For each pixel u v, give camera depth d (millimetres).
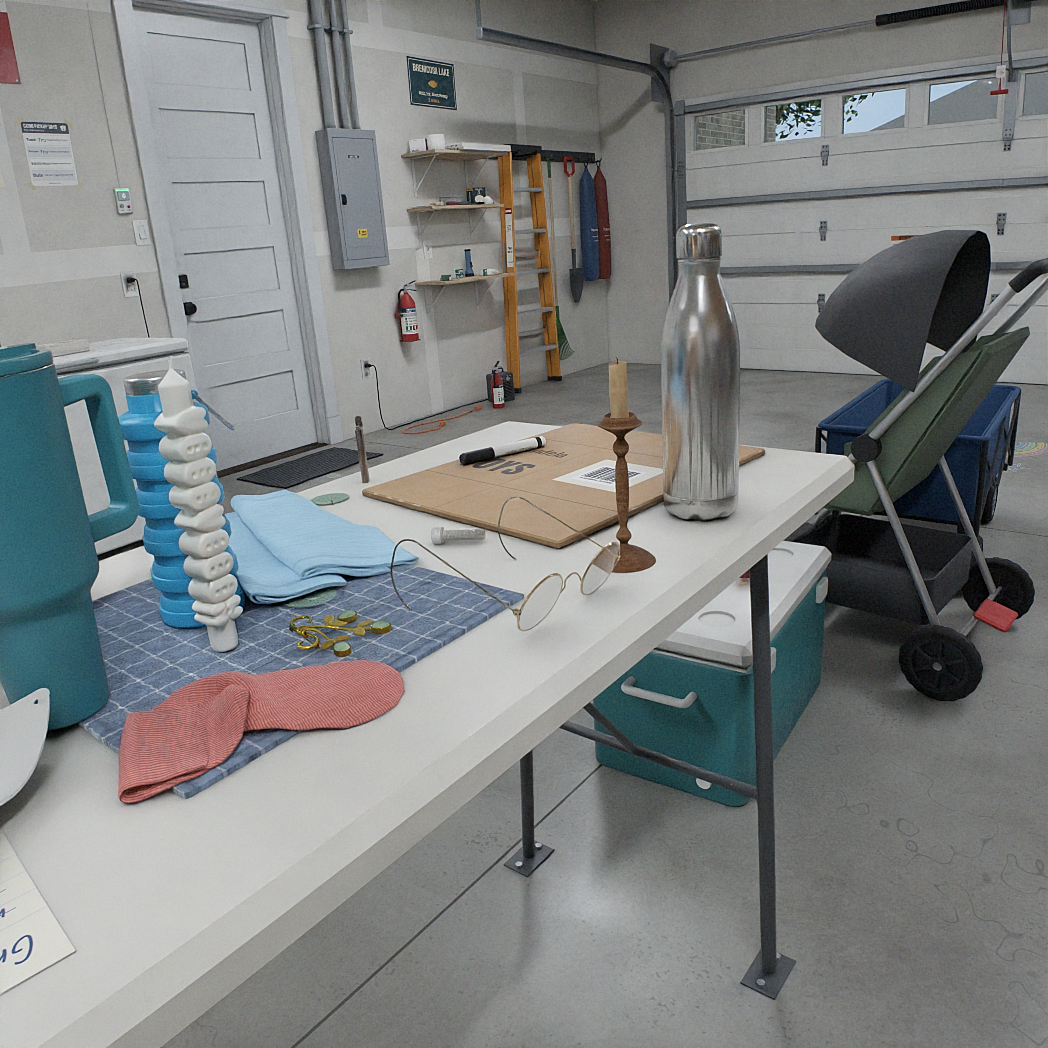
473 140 5791
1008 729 1880
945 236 1879
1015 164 5151
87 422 3298
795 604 1799
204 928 385
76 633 547
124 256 4000
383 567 793
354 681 589
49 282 3741
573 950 1390
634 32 6498
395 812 471
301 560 767
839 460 1055
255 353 4800
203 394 4563
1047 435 4250
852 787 1737
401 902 1523
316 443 5224
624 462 751
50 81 3591
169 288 4192
